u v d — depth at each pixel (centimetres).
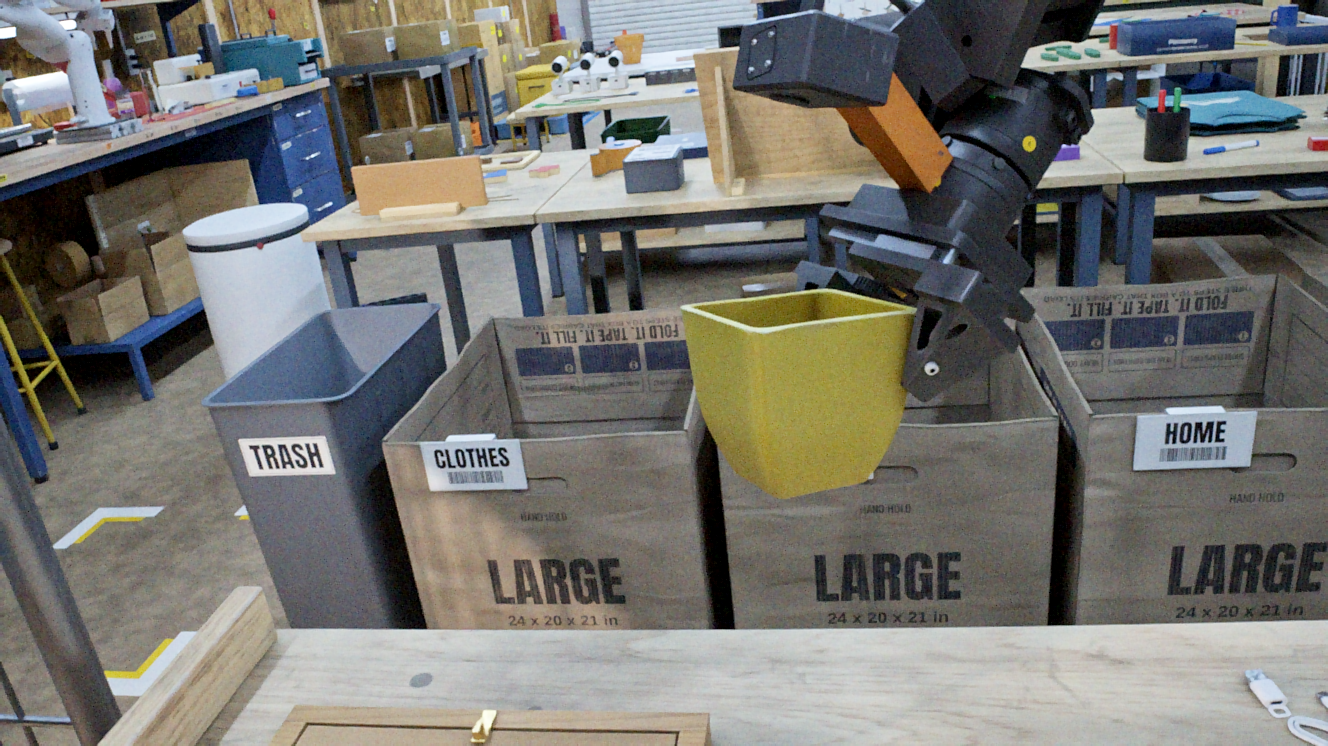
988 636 56.6
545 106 388.8
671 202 211.1
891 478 158.3
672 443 160.6
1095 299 203.2
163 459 306.2
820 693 53.8
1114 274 369.3
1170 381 208.1
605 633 60.8
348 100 677.4
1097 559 158.6
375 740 51.6
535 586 175.3
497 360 225.1
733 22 1196.4
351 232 223.2
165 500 279.7
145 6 471.7
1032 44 48.8
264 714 56.9
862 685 54.0
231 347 284.0
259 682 59.7
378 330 221.9
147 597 233.0
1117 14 466.2
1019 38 45.4
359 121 692.7
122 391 367.8
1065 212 267.0
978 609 165.2
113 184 447.1
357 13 694.4
